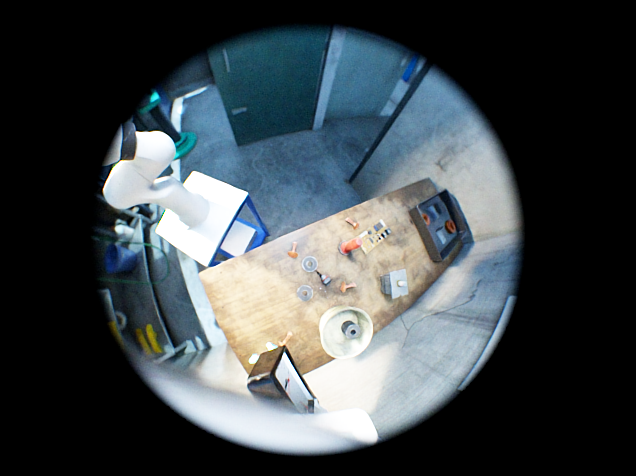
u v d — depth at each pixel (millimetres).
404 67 1120
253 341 421
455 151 518
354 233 556
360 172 1385
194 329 1067
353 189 1619
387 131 865
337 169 1659
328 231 544
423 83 441
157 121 949
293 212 1460
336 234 545
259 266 485
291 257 506
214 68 629
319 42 672
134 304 828
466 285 382
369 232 551
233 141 1594
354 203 1575
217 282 452
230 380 477
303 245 521
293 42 635
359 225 567
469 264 473
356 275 519
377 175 1193
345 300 493
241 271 473
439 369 196
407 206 628
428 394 157
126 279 861
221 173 1467
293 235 524
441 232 621
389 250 560
